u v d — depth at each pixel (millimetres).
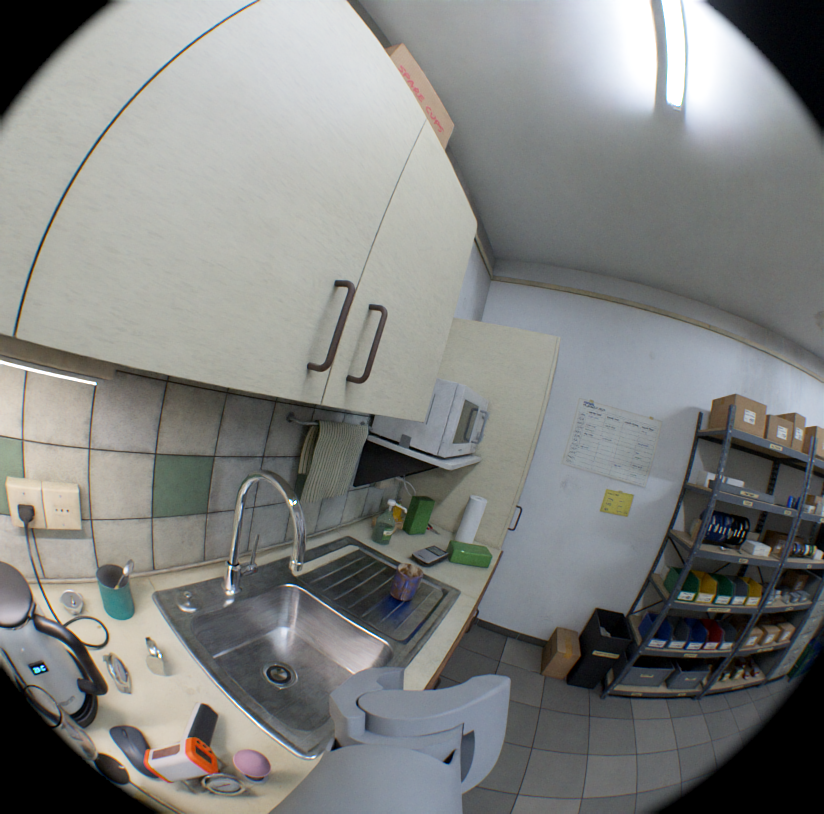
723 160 468
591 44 373
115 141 103
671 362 1534
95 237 131
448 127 608
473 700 100
